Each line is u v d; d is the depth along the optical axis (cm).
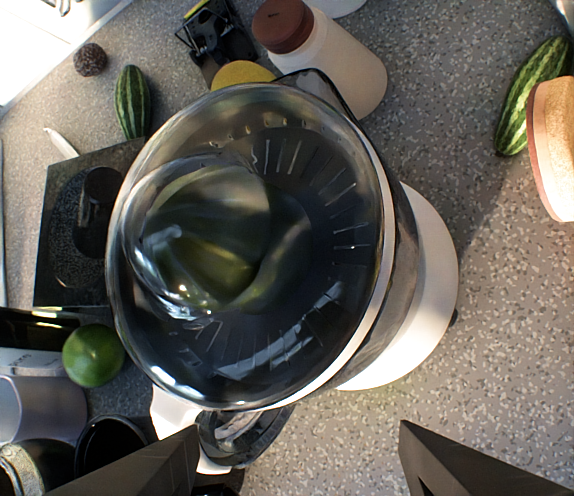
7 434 47.5
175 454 12.4
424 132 38.1
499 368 32.5
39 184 62.2
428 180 37.3
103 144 56.7
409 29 40.1
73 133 60.3
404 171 38.4
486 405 32.5
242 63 42.0
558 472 29.3
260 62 47.2
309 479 37.8
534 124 26.4
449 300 31.6
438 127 37.5
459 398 33.5
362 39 42.1
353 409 37.1
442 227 32.6
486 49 36.5
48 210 46.8
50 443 40.8
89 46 57.1
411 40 39.8
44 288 45.1
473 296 34.3
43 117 64.7
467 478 10.2
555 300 31.5
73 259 46.9
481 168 35.4
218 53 47.1
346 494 36.1
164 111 52.5
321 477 37.3
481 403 32.7
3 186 67.1
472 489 9.7
